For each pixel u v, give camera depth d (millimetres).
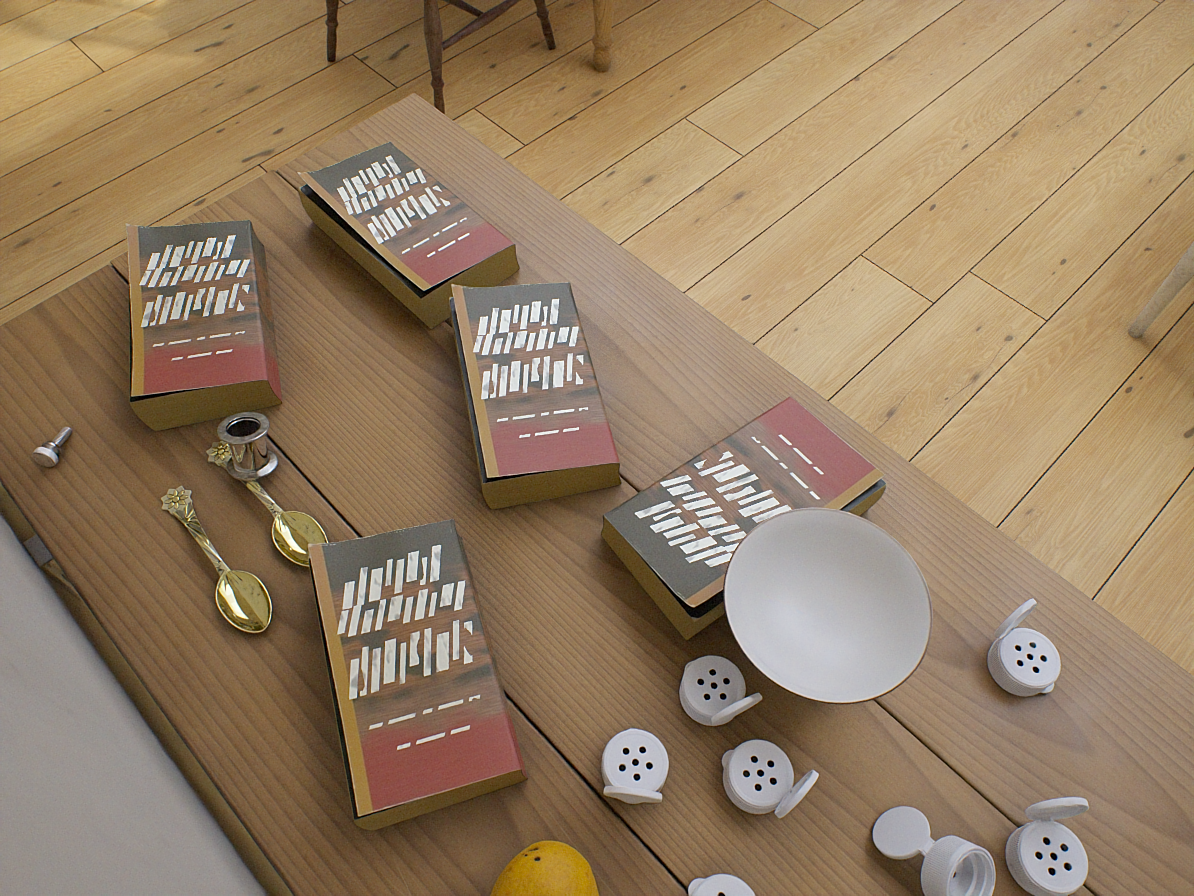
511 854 590
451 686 606
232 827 660
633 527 669
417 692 602
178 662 657
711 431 766
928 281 1899
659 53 2304
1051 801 554
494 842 594
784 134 2142
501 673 654
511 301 779
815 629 637
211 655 660
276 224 892
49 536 709
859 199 2028
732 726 635
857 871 586
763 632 625
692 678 631
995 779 617
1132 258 1939
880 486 687
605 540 710
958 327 1833
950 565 702
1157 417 1720
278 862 586
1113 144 2135
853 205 2018
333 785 612
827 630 636
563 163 2083
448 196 857
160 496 729
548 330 767
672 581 638
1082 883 564
